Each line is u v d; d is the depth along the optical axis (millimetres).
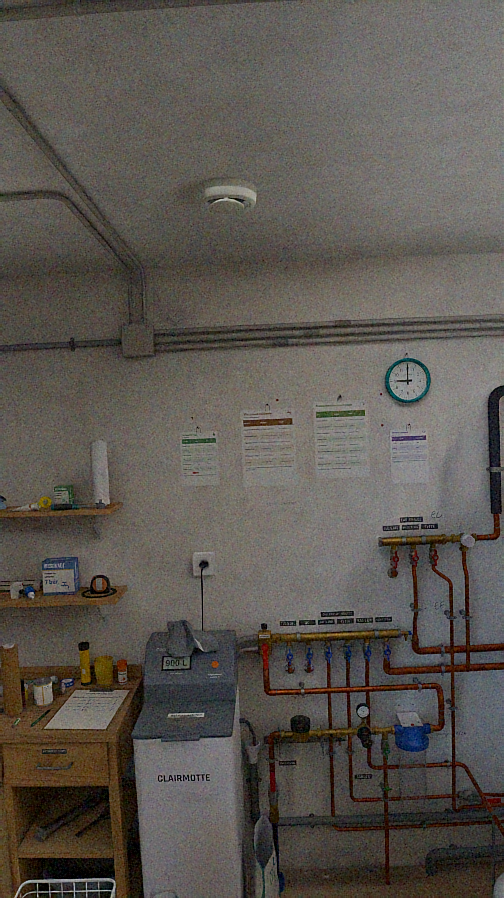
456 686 2378
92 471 2265
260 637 2326
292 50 985
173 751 1882
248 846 2423
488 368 2327
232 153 1368
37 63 983
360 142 1336
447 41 970
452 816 2352
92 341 2327
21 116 1122
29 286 2355
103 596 2231
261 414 2349
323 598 2376
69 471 2380
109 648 2404
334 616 2376
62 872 2256
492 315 2293
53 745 1976
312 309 2334
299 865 2422
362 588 2371
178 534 2379
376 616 2374
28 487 2386
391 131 1288
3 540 2397
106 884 2116
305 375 2344
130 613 2396
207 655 2148
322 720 2395
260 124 1236
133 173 1450
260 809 2416
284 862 2422
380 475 2352
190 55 986
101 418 2369
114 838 2001
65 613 2402
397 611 2371
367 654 2299
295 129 1264
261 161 1417
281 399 2350
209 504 2372
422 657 2376
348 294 2328
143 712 2029
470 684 2376
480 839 2400
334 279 2327
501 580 2357
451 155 1418
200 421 2360
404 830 2406
